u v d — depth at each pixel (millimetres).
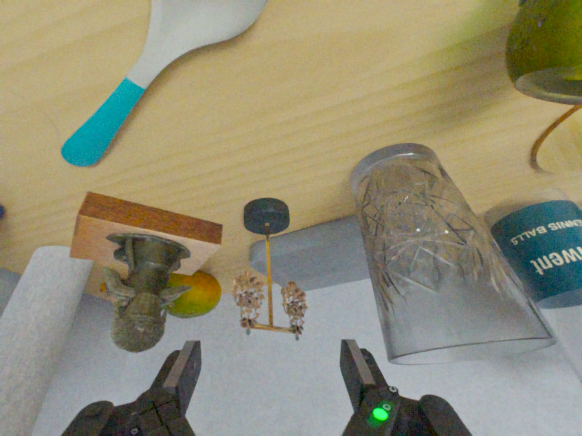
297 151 230
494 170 265
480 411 311
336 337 406
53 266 307
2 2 138
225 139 215
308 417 367
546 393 300
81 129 186
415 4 149
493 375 323
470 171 264
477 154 246
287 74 176
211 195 269
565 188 296
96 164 228
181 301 360
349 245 349
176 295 262
